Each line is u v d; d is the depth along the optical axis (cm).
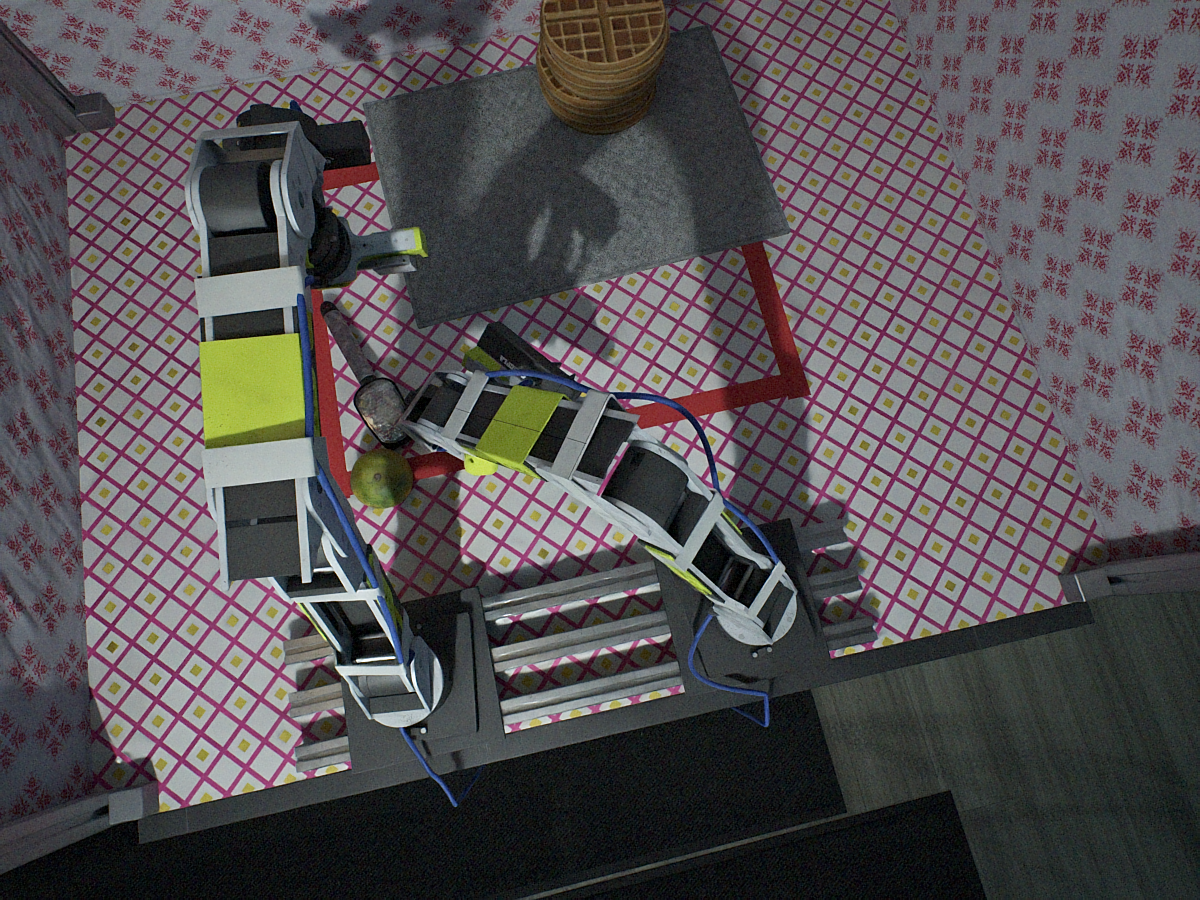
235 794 88.0
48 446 93.0
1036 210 95.3
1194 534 81.7
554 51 97.6
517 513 96.6
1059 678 172.7
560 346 102.6
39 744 81.2
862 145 110.8
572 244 106.1
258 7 101.5
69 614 90.4
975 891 161.1
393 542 95.6
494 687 87.6
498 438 62.0
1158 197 77.5
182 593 94.0
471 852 162.8
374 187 109.0
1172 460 82.6
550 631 92.8
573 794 165.8
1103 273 86.7
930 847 163.0
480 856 162.6
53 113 106.9
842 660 92.2
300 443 47.4
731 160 109.6
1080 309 91.4
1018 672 173.1
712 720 169.8
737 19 116.7
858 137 111.2
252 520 52.8
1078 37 83.3
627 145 110.3
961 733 169.7
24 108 102.7
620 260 105.5
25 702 80.5
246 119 55.7
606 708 90.4
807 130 111.5
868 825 164.1
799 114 112.2
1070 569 94.7
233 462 47.7
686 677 87.9
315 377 51.7
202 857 162.6
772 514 96.6
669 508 56.6
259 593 94.0
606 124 108.4
